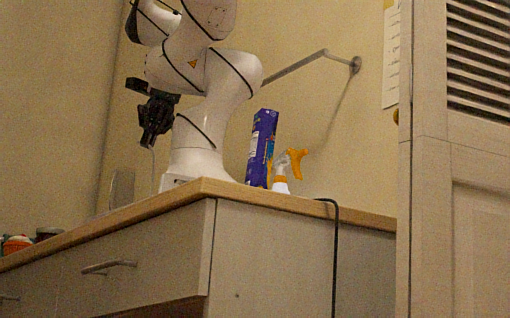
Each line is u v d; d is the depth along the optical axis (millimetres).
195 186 1446
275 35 2521
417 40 1515
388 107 2029
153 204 1556
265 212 1504
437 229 1409
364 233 1632
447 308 1379
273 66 2489
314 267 1541
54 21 3368
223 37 1855
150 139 2188
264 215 1501
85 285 1752
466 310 1405
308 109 2293
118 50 3483
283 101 2402
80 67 3390
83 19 3447
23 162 3160
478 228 1462
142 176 3018
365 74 2131
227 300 1416
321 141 2211
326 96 2242
